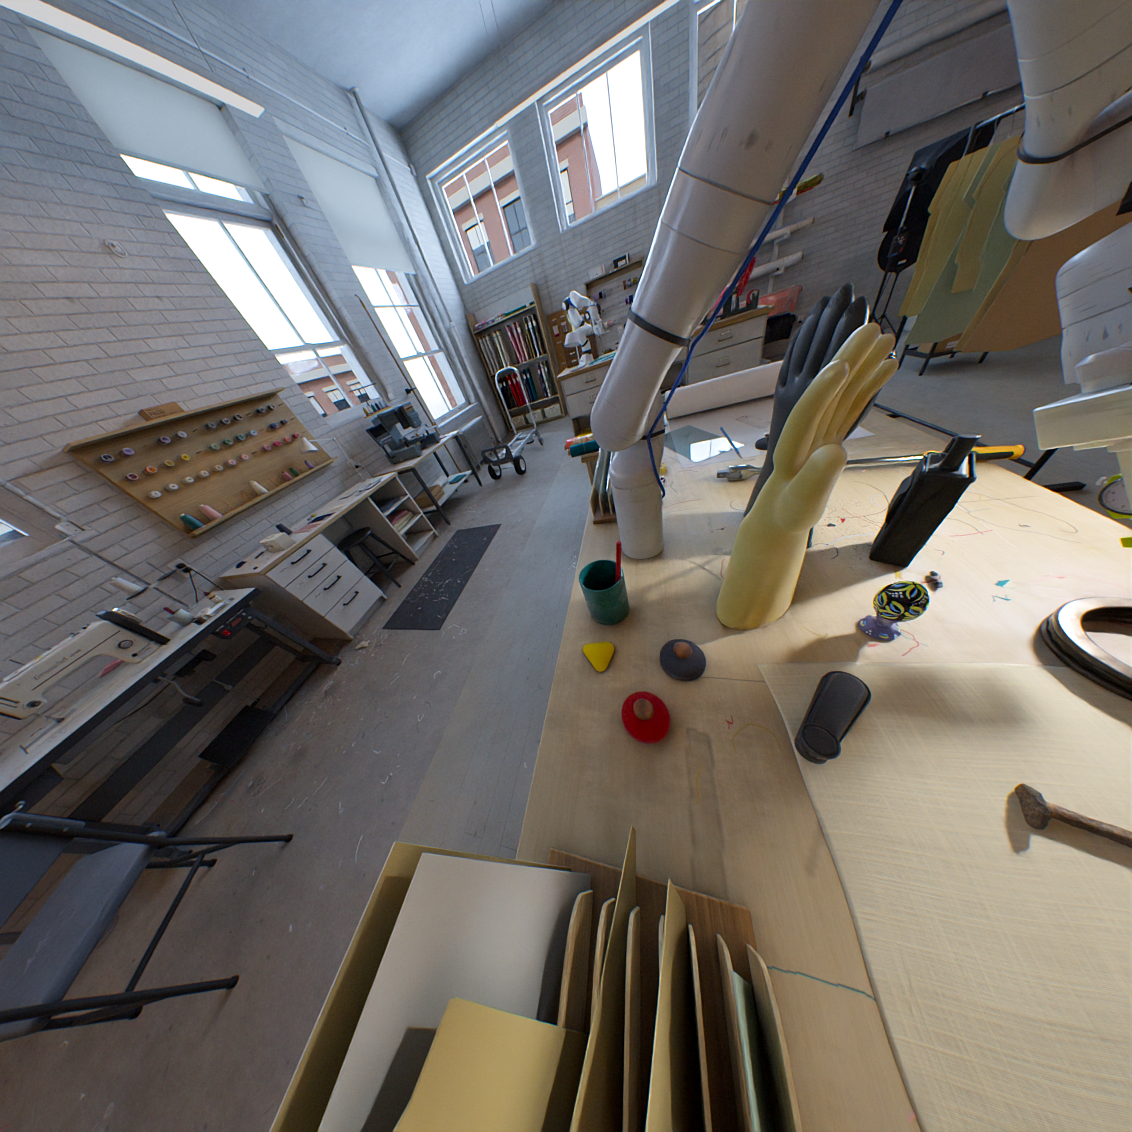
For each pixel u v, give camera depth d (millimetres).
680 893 236
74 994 992
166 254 1688
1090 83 163
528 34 2948
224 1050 794
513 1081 133
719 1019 189
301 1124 100
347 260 2837
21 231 1246
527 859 292
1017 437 1638
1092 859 193
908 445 592
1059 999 163
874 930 202
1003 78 2484
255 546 2025
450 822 1071
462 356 4561
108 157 1485
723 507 624
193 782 1583
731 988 162
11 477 1213
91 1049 868
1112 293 203
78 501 1372
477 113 3394
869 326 192
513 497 3273
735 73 174
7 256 1214
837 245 3537
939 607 348
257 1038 795
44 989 661
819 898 220
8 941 936
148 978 971
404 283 3960
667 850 266
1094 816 206
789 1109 133
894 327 3768
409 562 2724
